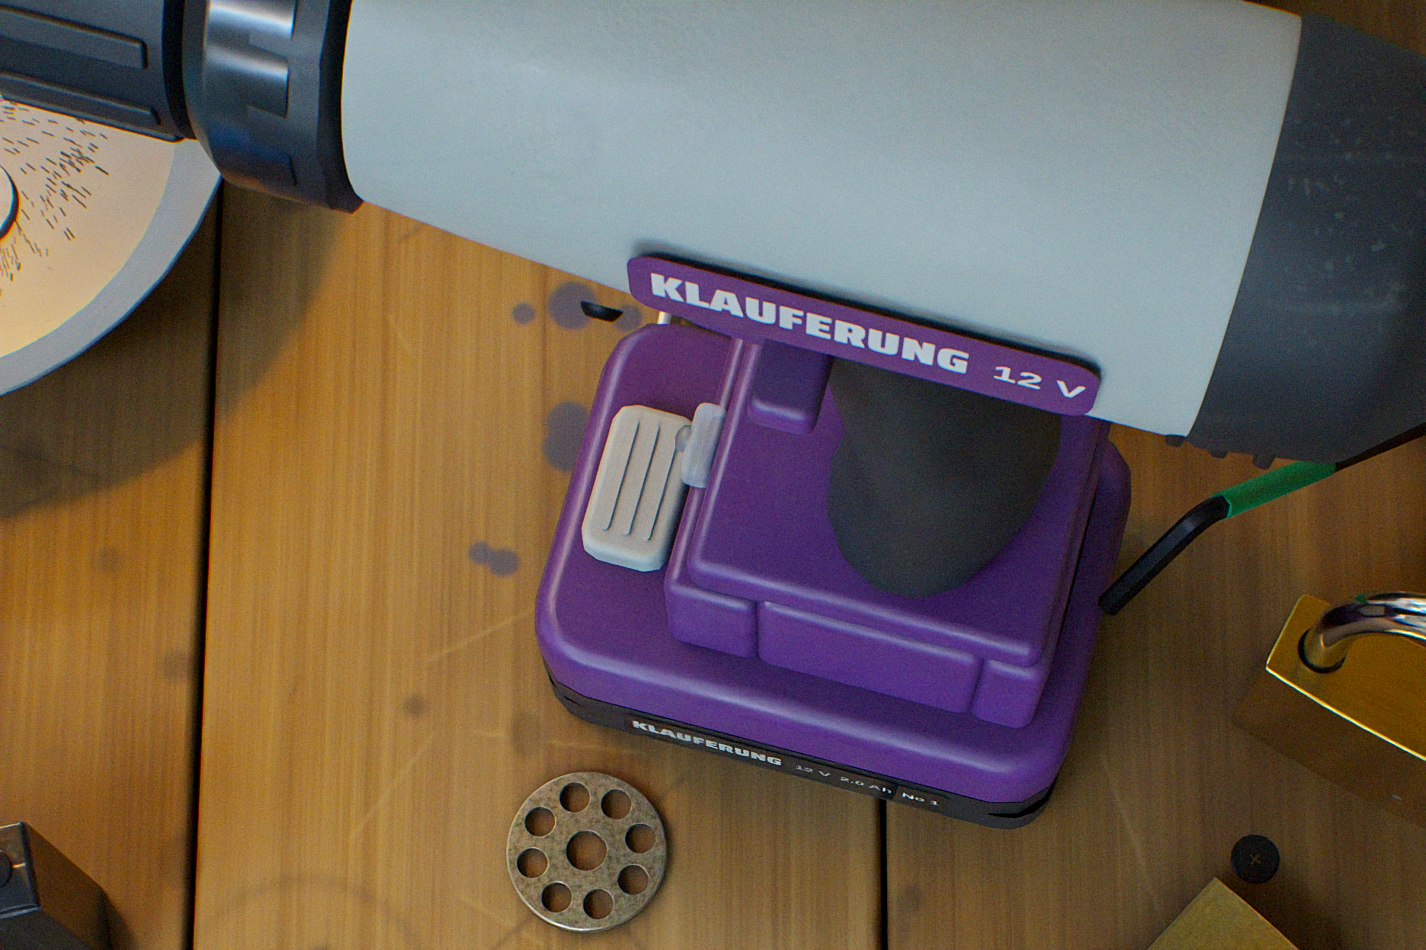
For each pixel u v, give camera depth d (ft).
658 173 1.085
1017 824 1.745
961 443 1.304
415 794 1.768
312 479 1.810
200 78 1.105
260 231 1.845
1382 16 1.888
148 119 1.148
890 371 1.217
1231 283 1.066
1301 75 1.062
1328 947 1.755
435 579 1.797
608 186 1.095
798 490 1.528
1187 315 1.077
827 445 1.534
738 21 1.062
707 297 1.129
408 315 1.834
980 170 1.062
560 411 1.822
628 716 1.721
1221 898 1.715
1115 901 1.760
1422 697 1.659
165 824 1.763
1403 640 1.667
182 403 1.821
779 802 1.770
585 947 1.749
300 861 1.758
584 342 1.832
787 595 1.521
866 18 1.061
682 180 1.084
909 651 1.538
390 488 1.810
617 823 1.756
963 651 1.531
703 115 1.069
